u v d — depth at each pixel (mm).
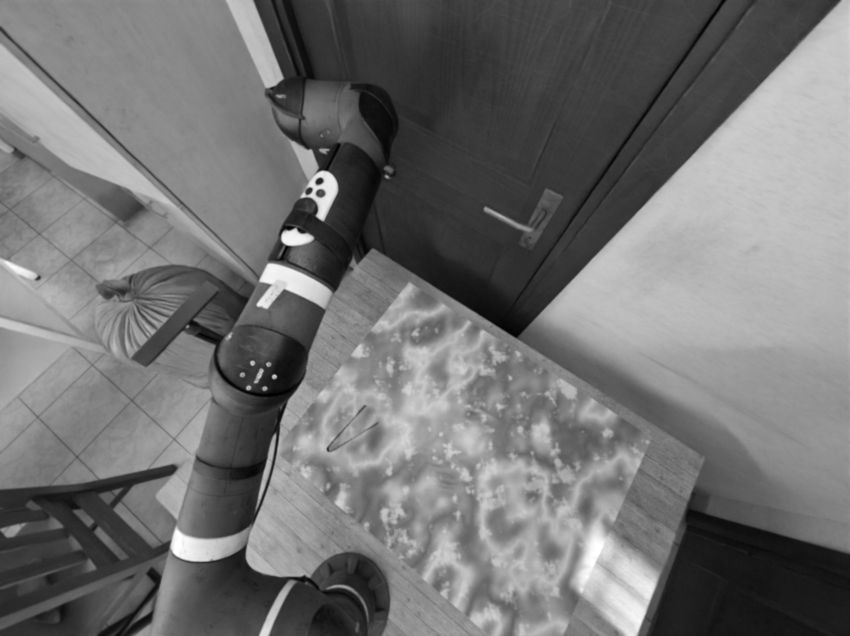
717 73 359
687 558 1337
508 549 782
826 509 959
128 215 1998
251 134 955
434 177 829
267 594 473
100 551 1015
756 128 385
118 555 1407
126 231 1975
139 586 1369
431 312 992
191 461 856
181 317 531
